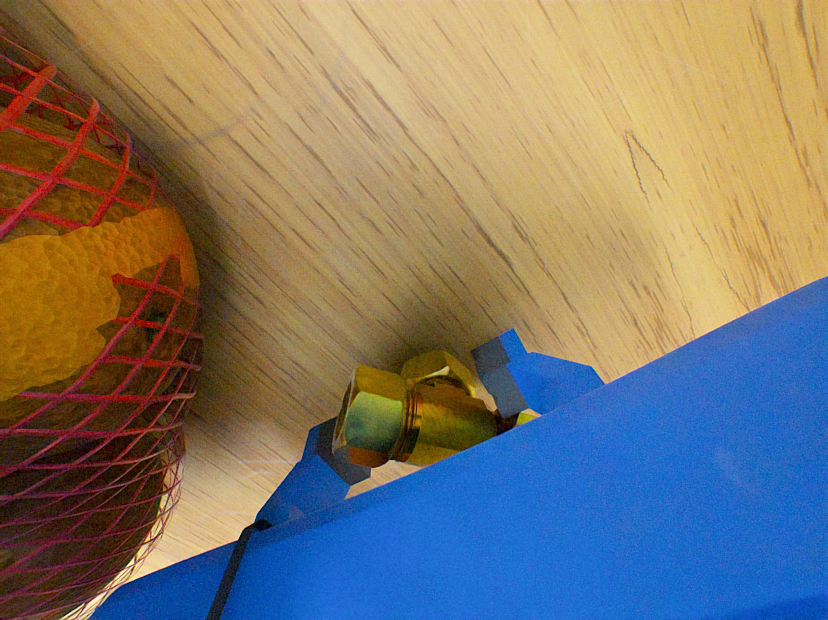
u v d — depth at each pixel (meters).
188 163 0.104
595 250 0.125
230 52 0.094
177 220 0.084
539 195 0.116
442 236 0.119
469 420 0.106
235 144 0.104
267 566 0.073
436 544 0.059
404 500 0.069
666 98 0.106
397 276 0.124
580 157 0.112
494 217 0.118
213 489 0.156
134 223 0.068
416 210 0.116
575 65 0.101
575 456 0.058
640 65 0.102
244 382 0.135
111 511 0.094
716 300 0.137
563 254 0.125
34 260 0.053
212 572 0.079
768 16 0.100
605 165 0.114
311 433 0.125
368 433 0.095
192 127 0.101
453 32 0.096
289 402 0.140
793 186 0.120
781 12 0.100
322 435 0.121
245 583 0.072
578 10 0.096
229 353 0.130
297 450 0.150
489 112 0.105
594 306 0.133
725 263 0.130
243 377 0.134
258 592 0.068
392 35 0.096
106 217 0.063
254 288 0.121
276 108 0.101
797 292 0.059
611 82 0.104
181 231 0.084
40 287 0.054
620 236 0.123
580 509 0.051
